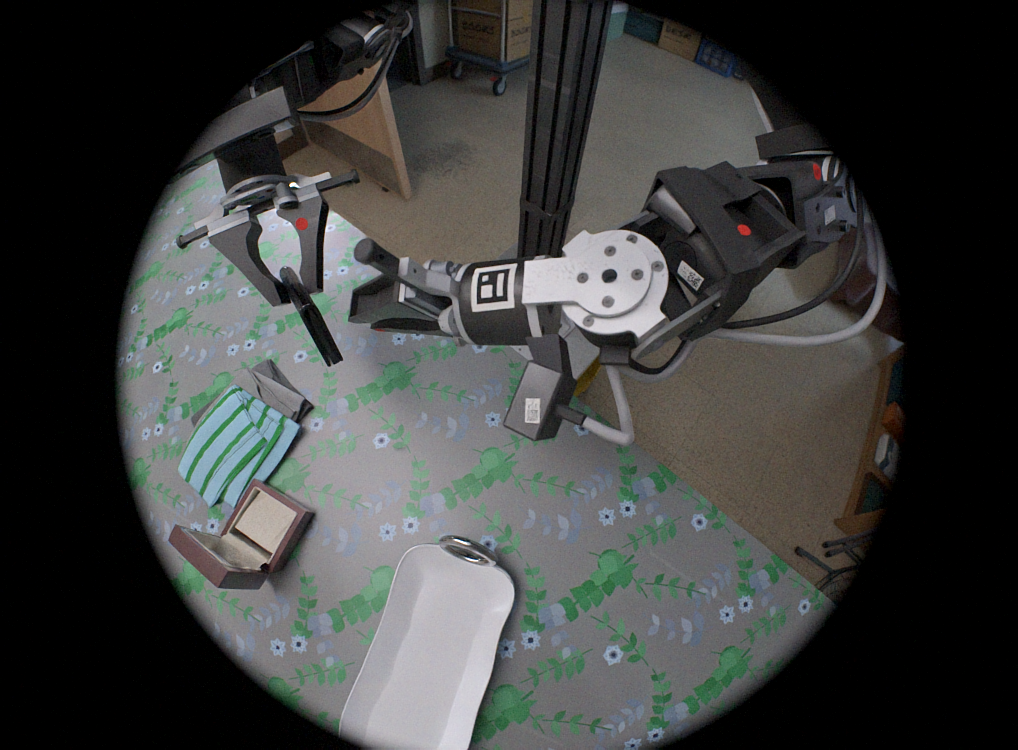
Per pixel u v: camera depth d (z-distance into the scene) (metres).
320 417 0.400
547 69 0.342
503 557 0.346
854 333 0.195
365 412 0.405
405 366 0.431
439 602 0.322
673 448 1.176
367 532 0.351
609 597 0.333
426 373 0.428
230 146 0.216
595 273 0.173
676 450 1.174
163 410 0.394
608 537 0.357
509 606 0.303
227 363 0.425
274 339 0.442
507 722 0.283
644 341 0.180
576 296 0.176
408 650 0.303
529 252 0.605
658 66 2.471
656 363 1.311
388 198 1.647
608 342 0.195
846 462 1.164
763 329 1.398
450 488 0.373
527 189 0.502
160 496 0.349
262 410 0.377
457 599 0.324
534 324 0.198
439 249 1.512
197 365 0.422
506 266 0.204
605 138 1.925
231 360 0.427
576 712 0.288
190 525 0.340
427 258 1.489
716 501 1.104
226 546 0.306
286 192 0.265
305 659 0.296
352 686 0.289
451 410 0.409
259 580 0.293
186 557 0.245
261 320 0.454
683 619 0.324
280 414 0.380
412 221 1.581
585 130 0.422
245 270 0.278
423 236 1.543
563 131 0.389
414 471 0.379
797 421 1.229
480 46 1.940
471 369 0.432
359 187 1.681
